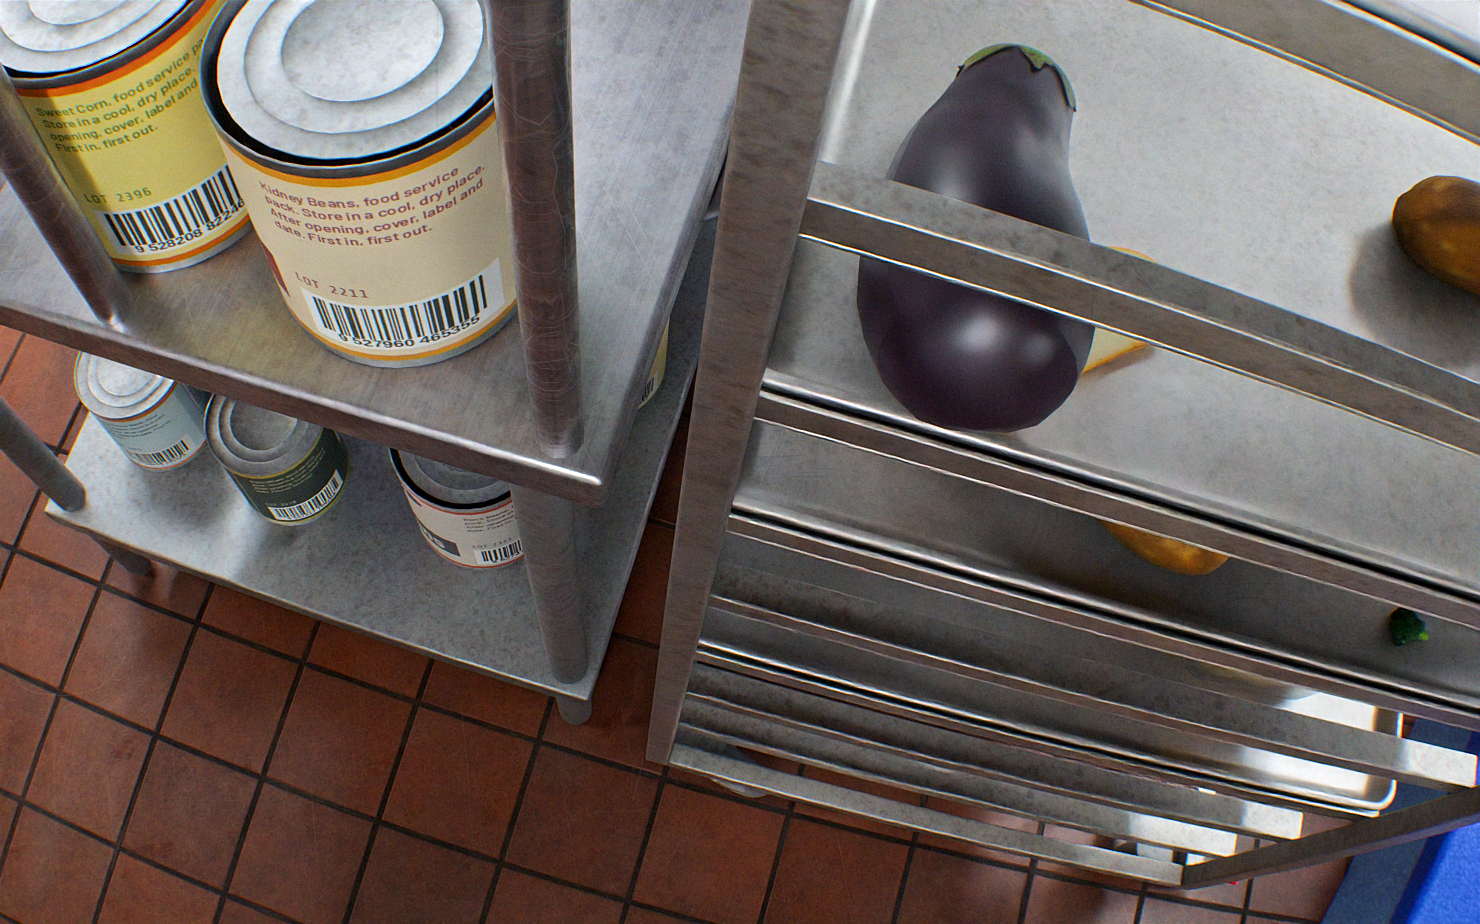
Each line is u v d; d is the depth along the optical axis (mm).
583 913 1358
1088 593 660
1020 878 1418
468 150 500
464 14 514
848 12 285
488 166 523
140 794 1352
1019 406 486
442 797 1398
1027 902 1407
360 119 485
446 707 1444
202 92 481
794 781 1279
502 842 1383
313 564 1245
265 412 1162
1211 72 671
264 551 1245
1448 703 676
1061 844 1272
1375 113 678
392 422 621
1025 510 702
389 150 480
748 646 948
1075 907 1407
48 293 631
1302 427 574
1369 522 555
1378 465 570
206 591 1469
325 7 511
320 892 1333
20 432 1078
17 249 641
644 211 686
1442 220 586
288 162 507
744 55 306
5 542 1462
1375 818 904
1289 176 643
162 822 1341
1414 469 571
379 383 627
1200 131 649
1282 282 610
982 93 533
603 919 1358
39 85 485
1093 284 392
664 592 1532
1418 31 261
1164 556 663
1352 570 521
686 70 732
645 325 655
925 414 509
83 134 522
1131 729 954
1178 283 423
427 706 1444
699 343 1396
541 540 823
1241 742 801
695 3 758
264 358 627
